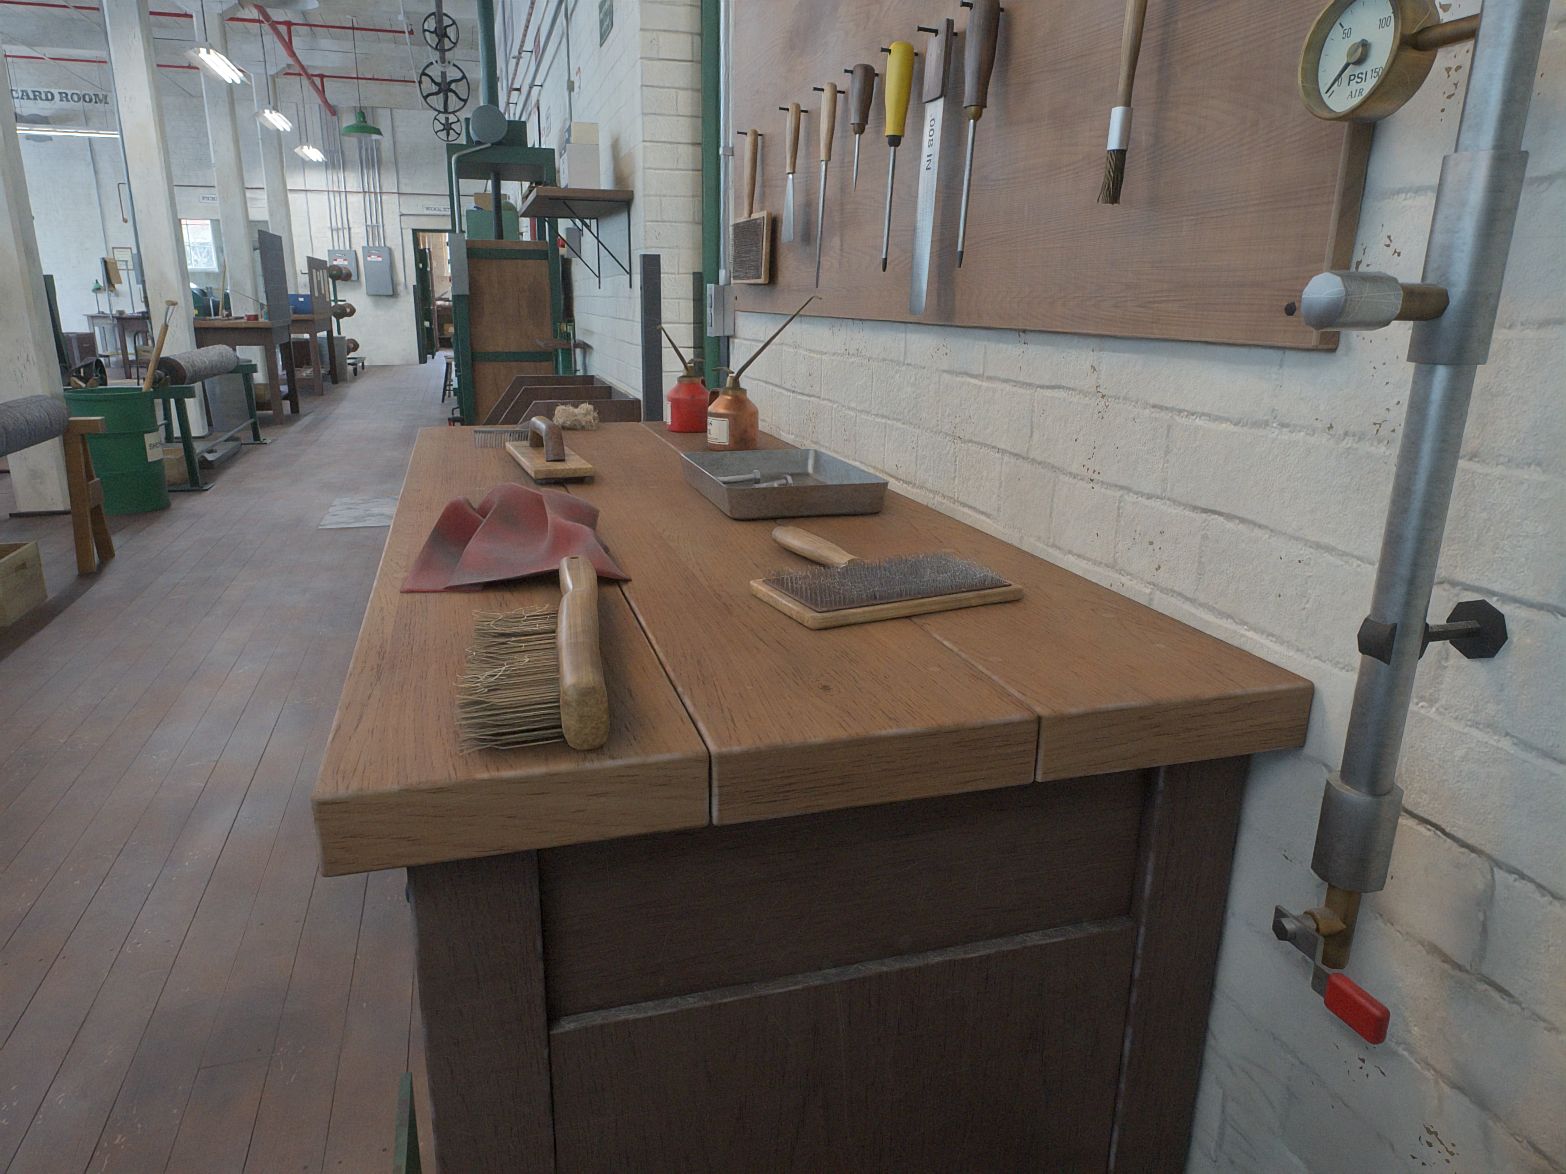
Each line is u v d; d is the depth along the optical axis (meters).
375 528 5.032
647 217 3.056
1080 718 0.644
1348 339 0.653
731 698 0.653
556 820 0.563
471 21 10.428
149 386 5.317
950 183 1.115
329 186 15.434
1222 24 0.711
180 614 3.664
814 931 0.698
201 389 8.086
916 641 0.765
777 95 1.675
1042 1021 0.765
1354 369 0.650
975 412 1.139
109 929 1.858
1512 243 0.547
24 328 5.013
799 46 1.556
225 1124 1.426
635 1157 0.693
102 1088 1.487
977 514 1.151
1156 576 0.854
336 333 16.004
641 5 2.895
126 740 2.636
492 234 8.558
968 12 0.984
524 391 3.716
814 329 1.640
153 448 5.346
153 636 3.430
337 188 15.471
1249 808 0.767
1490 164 0.482
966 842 0.714
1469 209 0.490
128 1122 1.428
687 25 2.943
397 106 15.348
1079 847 0.744
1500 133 0.481
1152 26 0.781
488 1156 0.655
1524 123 0.483
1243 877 0.778
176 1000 1.675
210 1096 1.475
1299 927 0.595
